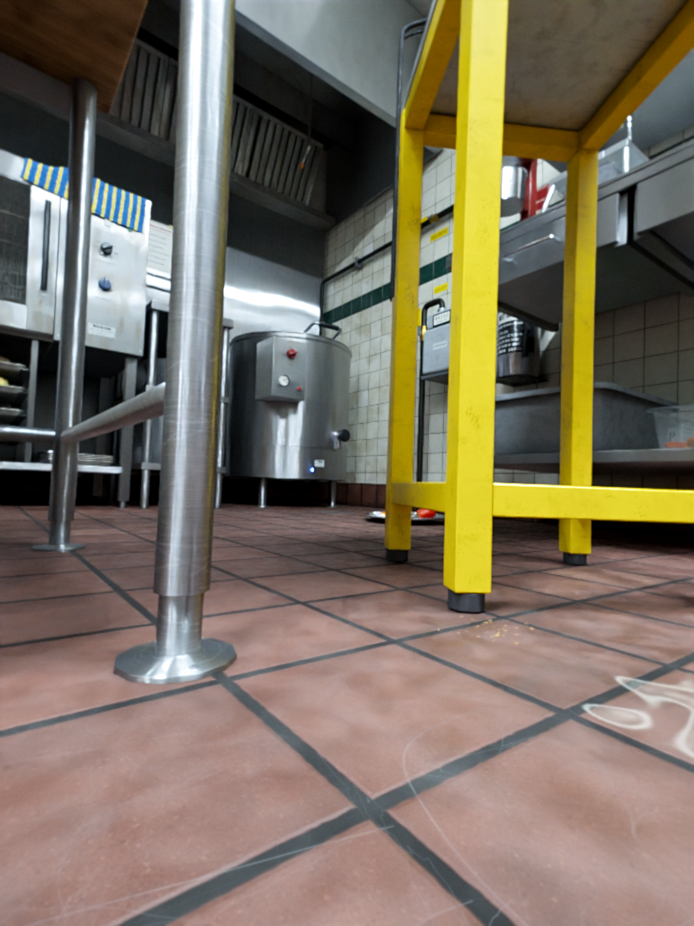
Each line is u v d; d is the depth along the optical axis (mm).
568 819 200
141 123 2720
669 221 1090
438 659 374
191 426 345
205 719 269
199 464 347
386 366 2985
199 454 347
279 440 2525
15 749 237
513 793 215
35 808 196
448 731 265
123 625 434
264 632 425
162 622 342
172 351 350
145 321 2305
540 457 1325
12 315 1836
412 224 882
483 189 537
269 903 155
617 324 1902
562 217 1294
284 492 3364
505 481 2257
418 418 2545
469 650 398
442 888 163
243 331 3197
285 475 2522
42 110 2560
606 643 434
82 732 253
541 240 1288
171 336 351
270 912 152
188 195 353
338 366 2700
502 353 2090
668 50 730
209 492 353
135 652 351
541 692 322
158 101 2713
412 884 164
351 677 333
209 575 358
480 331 529
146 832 184
